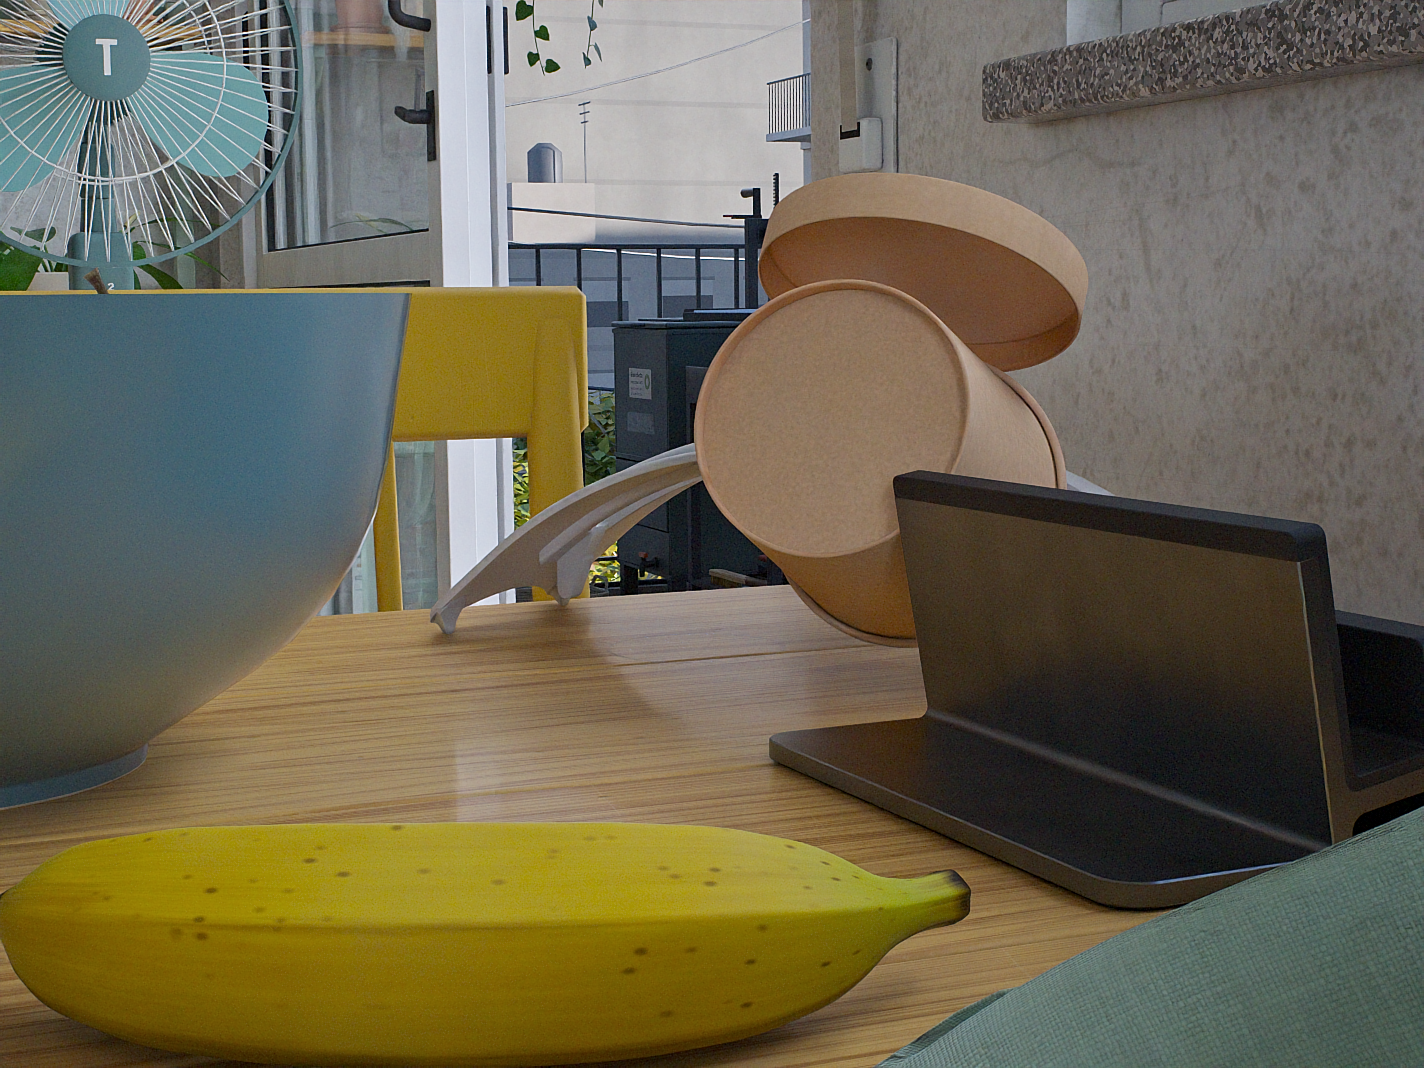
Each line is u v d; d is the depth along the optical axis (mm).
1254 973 280
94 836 489
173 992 331
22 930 348
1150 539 469
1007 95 967
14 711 475
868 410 598
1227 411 878
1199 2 928
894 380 598
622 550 5568
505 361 1183
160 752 580
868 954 353
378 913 323
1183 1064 279
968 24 1061
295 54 2266
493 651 740
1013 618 531
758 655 725
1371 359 794
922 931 371
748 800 516
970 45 1060
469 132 2204
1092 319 969
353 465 524
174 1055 345
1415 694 446
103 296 444
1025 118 967
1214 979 281
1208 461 892
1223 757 463
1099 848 443
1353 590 810
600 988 326
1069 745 521
